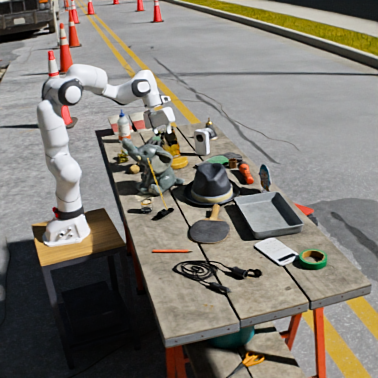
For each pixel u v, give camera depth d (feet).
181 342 4.692
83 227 7.421
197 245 6.075
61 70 29.093
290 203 6.885
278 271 5.471
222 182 7.008
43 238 7.420
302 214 6.583
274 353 6.507
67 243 7.285
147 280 5.479
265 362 6.369
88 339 7.726
